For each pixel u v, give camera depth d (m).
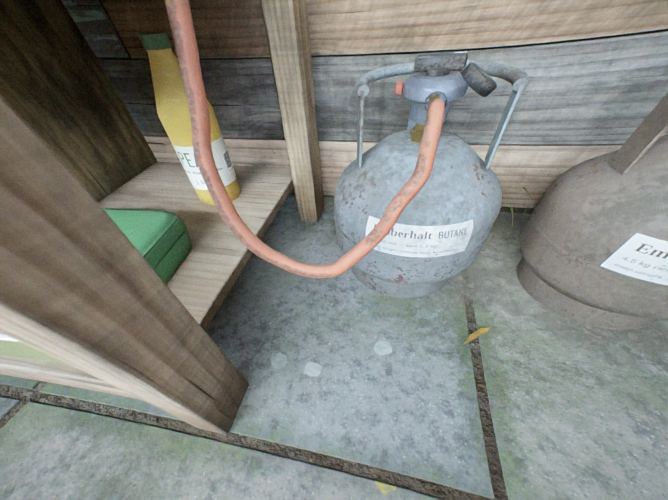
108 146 0.585
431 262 0.396
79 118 0.531
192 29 0.213
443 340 0.442
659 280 0.334
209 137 0.244
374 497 0.314
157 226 0.384
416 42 0.452
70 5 0.521
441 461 0.333
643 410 0.365
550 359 0.413
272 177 0.615
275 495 0.319
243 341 0.460
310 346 0.448
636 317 0.414
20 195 0.133
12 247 0.132
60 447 0.369
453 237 0.363
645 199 0.323
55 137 0.499
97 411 0.398
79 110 0.530
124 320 0.192
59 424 0.388
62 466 0.354
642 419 0.359
